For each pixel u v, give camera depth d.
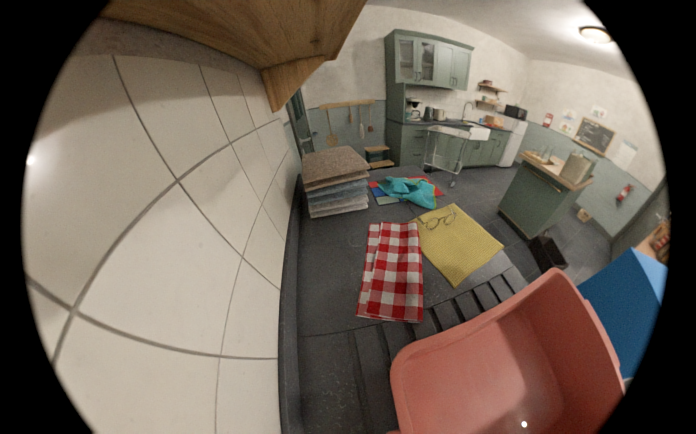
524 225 1.166
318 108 1.934
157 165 0.075
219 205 0.160
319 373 0.216
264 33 0.132
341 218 0.509
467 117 2.186
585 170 0.433
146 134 0.060
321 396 0.185
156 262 0.069
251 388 0.114
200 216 0.126
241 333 0.142
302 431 0.134
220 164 0.166
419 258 0.348
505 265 0.295
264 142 0.327
